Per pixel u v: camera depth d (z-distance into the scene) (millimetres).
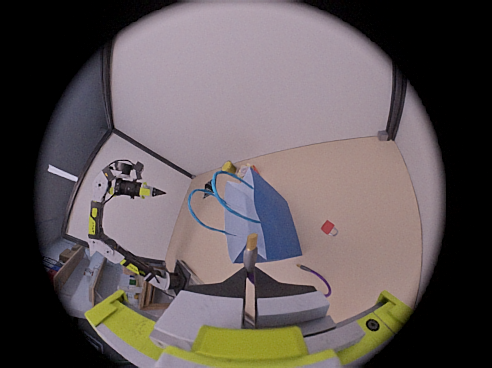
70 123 374
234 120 396
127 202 630
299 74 185
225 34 122
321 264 239
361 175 241
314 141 375
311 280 236
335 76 149
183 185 979
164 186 849
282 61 167
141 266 344
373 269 148
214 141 538
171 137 559
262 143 478
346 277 184
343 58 100
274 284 65
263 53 159
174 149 673
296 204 354
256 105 315
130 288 696
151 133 540
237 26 102
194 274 516
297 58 148
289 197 380
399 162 158
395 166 167
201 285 64
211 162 738
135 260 354
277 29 95
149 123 460
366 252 176
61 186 565
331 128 294
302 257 279
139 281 909
